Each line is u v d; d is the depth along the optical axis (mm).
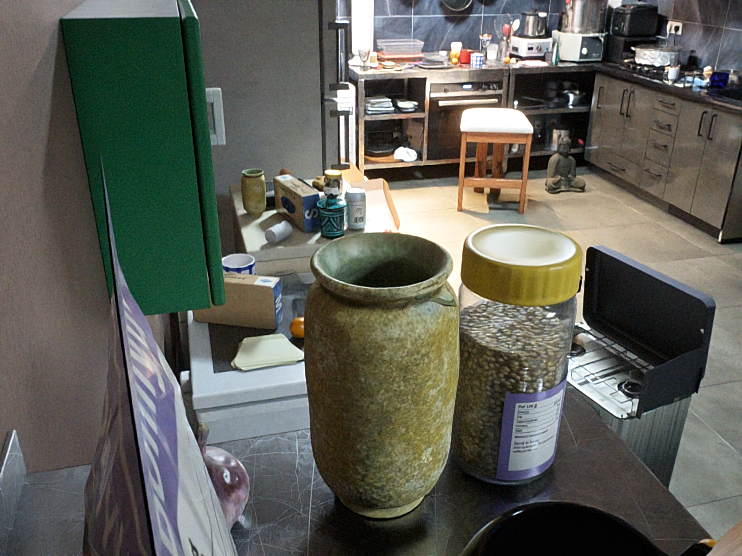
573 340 2487
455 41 5764
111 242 137
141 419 131
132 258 833
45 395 474
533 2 5800
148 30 733
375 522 362
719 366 3173
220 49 2516
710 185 4472
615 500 378
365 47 5356
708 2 5116
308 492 381
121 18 722
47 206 548
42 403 463
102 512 137
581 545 299
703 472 2531
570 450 415
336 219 2019
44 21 623
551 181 5346
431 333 307
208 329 1720
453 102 5309
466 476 394
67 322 576
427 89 5264
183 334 1853
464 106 5402
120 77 745
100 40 725
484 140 4757
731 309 3674
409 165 5490
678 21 5441
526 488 385
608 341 2444
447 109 5375
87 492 166
